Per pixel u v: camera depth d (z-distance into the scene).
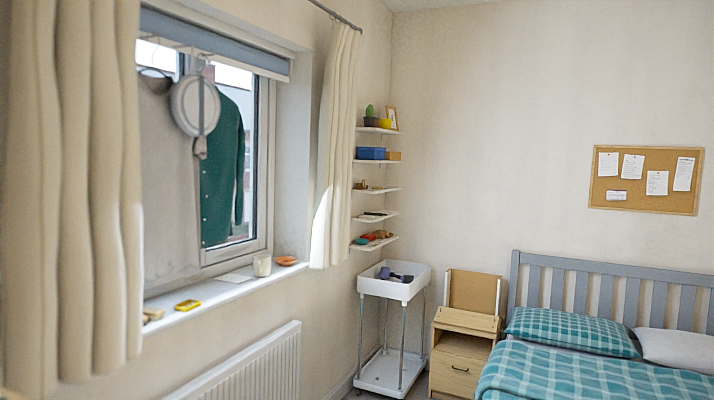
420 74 3.200
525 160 2.954
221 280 1.972
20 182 0.969
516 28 2.911
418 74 3.206
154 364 1.497
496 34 2.965
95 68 1.069
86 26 1.028
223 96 1.804
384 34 3.125
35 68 0.946
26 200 0.973
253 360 1.891
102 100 1.089
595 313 2.855
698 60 2.529
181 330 1.596
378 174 3.234
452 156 3.153
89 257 1.091
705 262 2.593
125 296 1.197
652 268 2.664
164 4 1.532
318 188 2.239
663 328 2.707
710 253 2.580
